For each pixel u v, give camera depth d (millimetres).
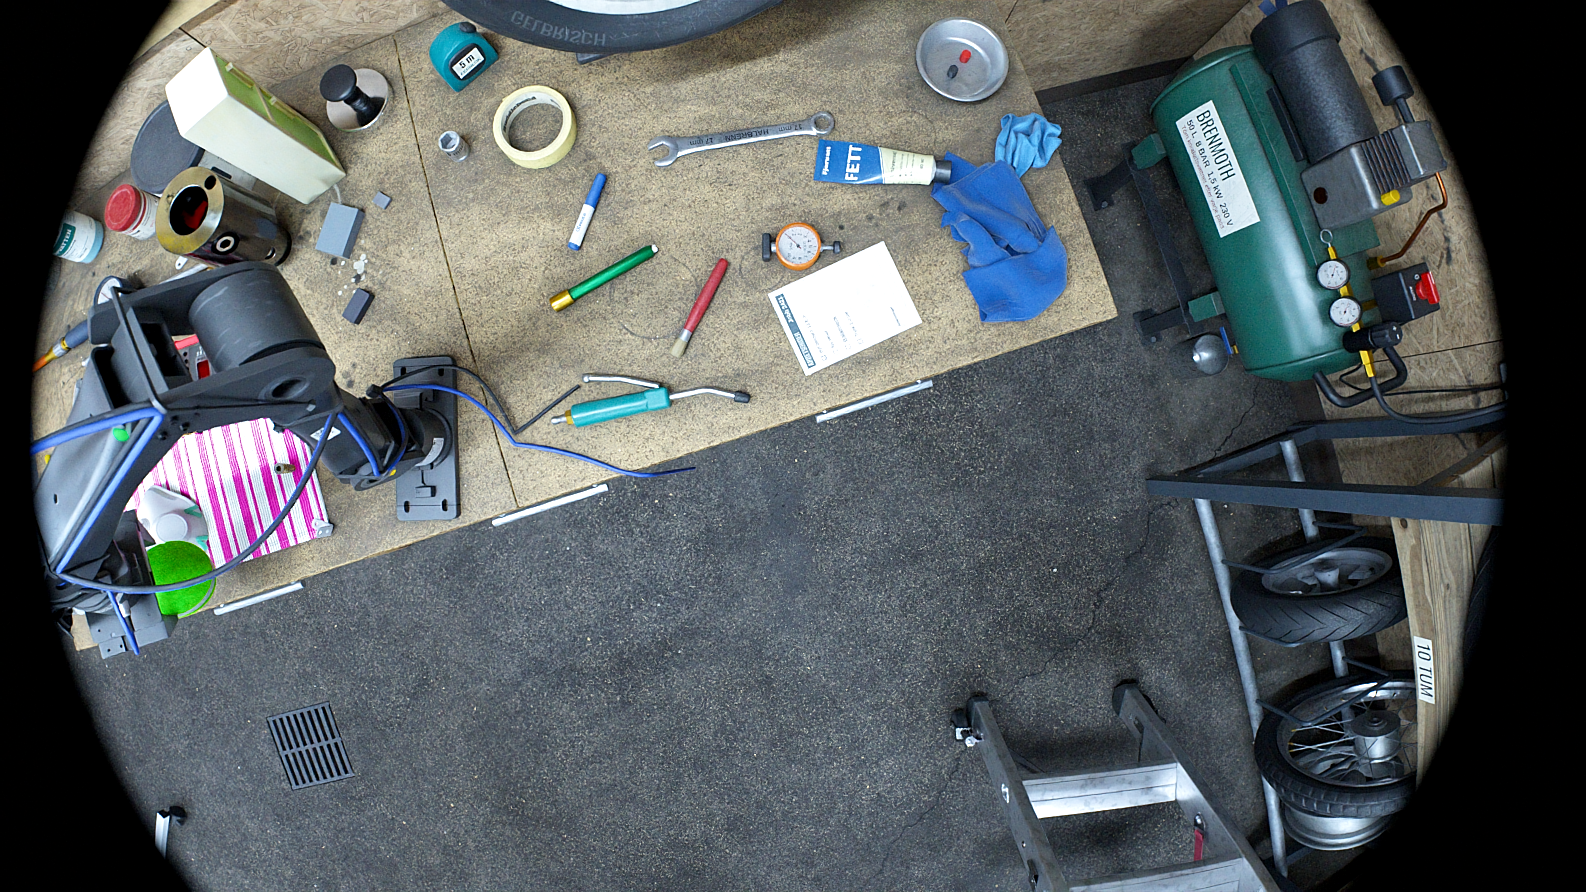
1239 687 1583
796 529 1601
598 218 739
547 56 746
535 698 1587
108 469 297
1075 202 738
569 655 1591
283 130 623
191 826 1572
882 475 1606
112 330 313
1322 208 1047
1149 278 1622
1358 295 1082
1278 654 1586
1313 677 1583
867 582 1596
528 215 739
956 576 1596
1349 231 1076
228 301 346
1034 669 1587
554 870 1571
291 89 746
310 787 1578
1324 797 1092
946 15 747
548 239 738
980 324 733
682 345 720
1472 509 715
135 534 522
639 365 732
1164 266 1623
